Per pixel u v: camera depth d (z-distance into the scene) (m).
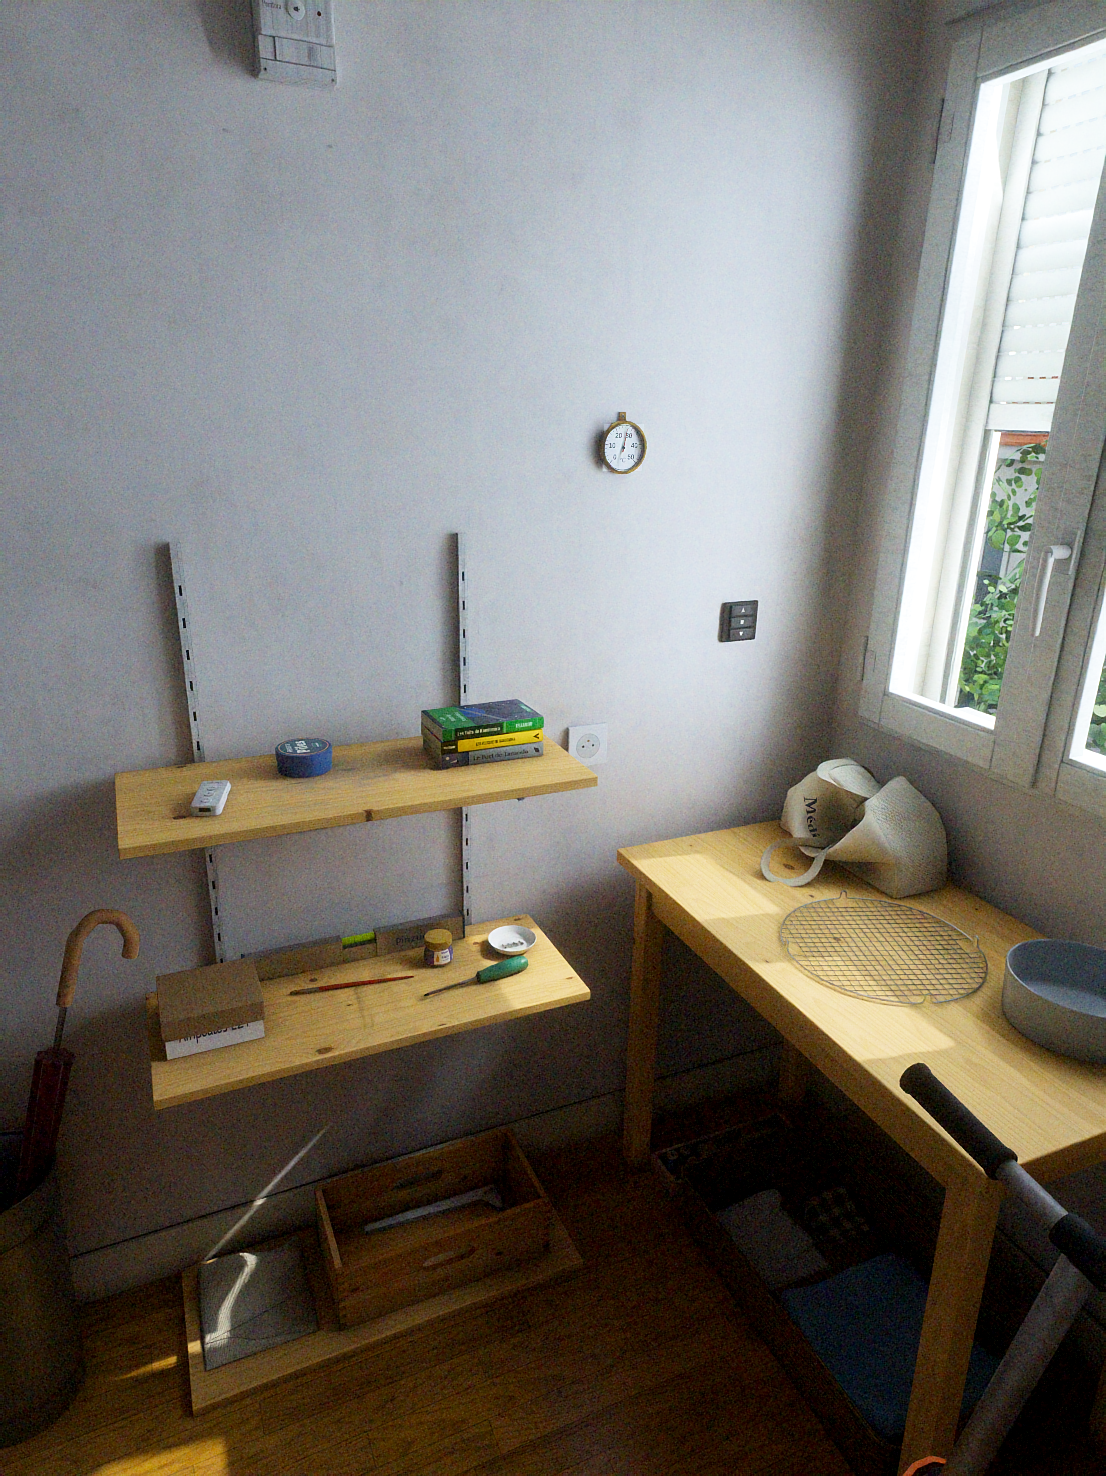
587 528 1.719
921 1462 0.943
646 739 1.915
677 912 1.711
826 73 1.640
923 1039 1.354
